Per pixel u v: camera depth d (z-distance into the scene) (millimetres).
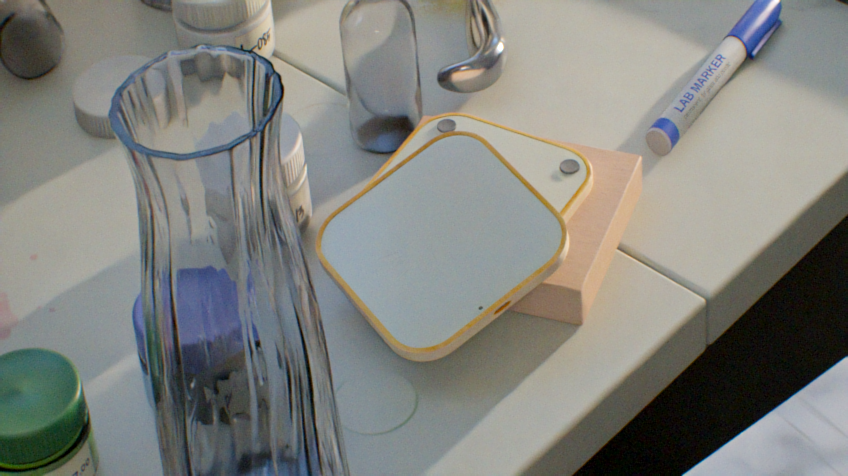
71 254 1050
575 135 1091
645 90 1115
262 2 1142
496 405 948
